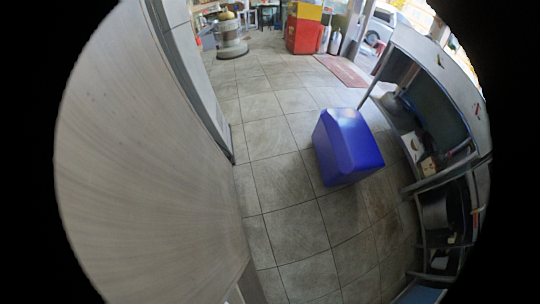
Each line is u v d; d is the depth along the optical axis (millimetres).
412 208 593
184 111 239
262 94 1004
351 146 475
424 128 672
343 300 391
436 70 168
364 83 1176
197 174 260
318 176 722
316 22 938
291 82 1084
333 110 576
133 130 93
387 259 470
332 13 961
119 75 55
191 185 222
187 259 128
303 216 634
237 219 480
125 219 61
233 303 198
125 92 72
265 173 731
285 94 1005
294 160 763
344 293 416
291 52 1436
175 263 101
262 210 648
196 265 139
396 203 626
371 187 685
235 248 339
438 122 486
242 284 412
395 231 545
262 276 498
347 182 631
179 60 215
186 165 220
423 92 553
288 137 827
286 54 1395
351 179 573
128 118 84
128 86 75
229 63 1298
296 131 847
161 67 139
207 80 439
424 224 392
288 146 801
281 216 636
